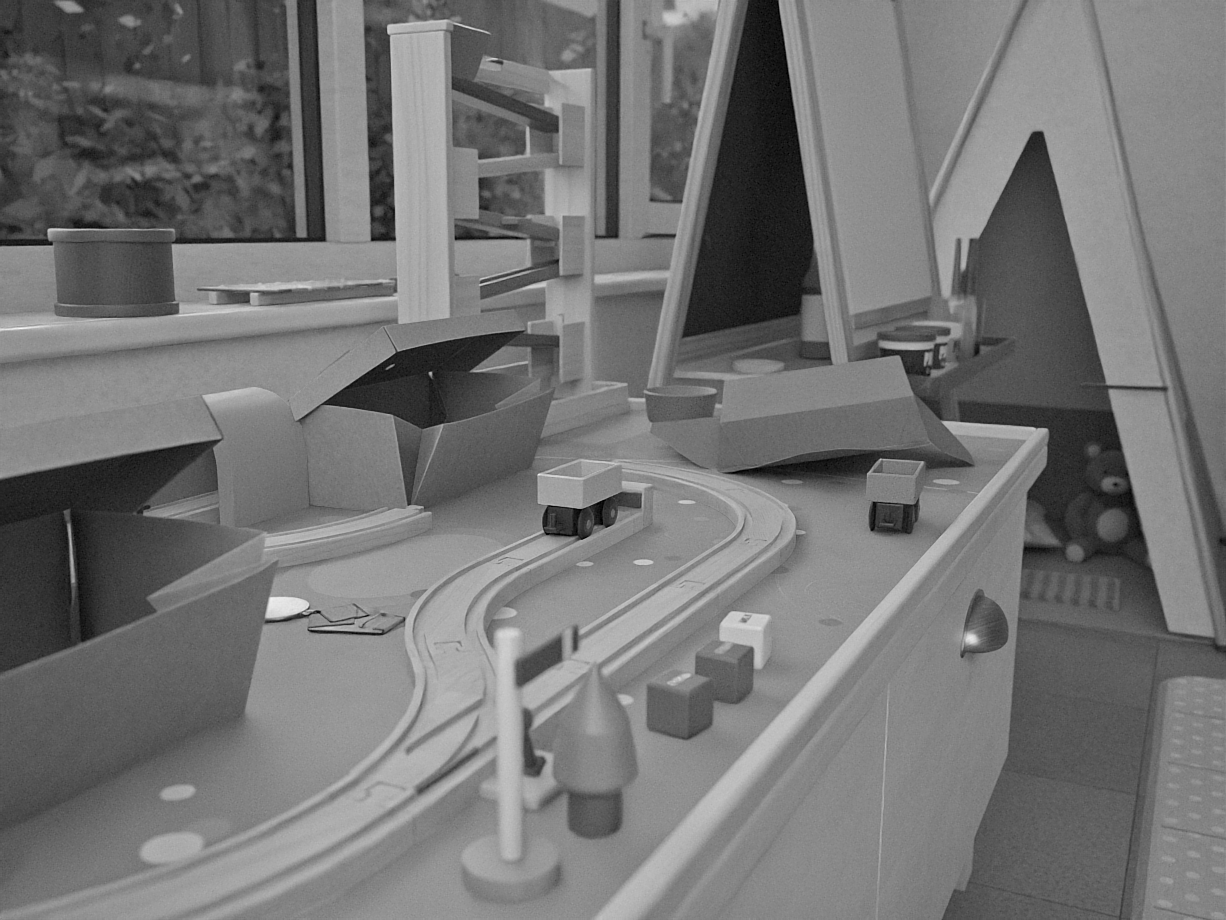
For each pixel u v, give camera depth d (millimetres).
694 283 1562
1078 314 2636
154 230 977
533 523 871
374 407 1022
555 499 782
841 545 814
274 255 1291
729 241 1633
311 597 694
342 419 887
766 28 1537
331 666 585
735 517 866
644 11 2043
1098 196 2209
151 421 482
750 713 531
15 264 1013
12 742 402
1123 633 2107
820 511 912
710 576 699
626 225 2077
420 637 602
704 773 472
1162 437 2110
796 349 1851
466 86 1151
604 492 801
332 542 775
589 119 1348
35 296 1033
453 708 505
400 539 821
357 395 997
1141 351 2144
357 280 1299
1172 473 2096
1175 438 2092
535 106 1331
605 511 811
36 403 905
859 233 1555
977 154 2300
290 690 555
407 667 578
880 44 1764
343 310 1186
